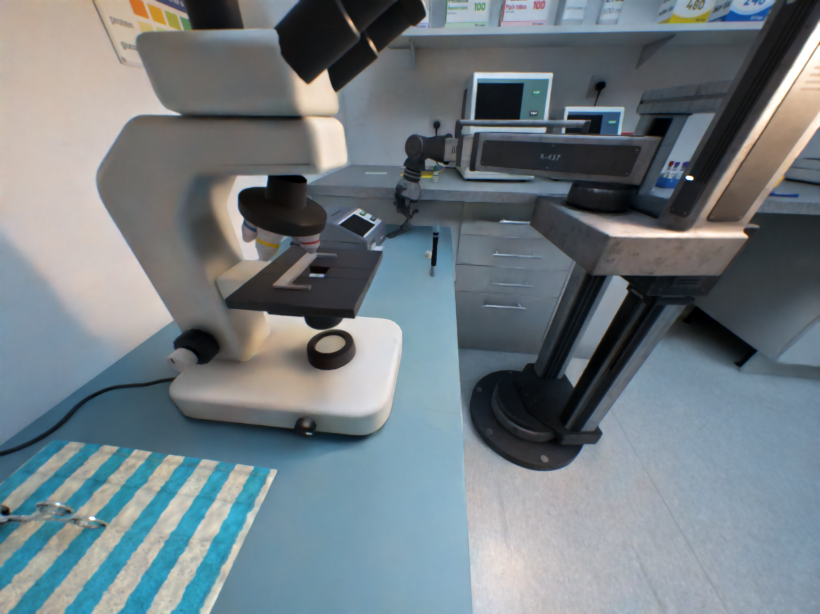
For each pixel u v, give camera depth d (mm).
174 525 277
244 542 270
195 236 294
